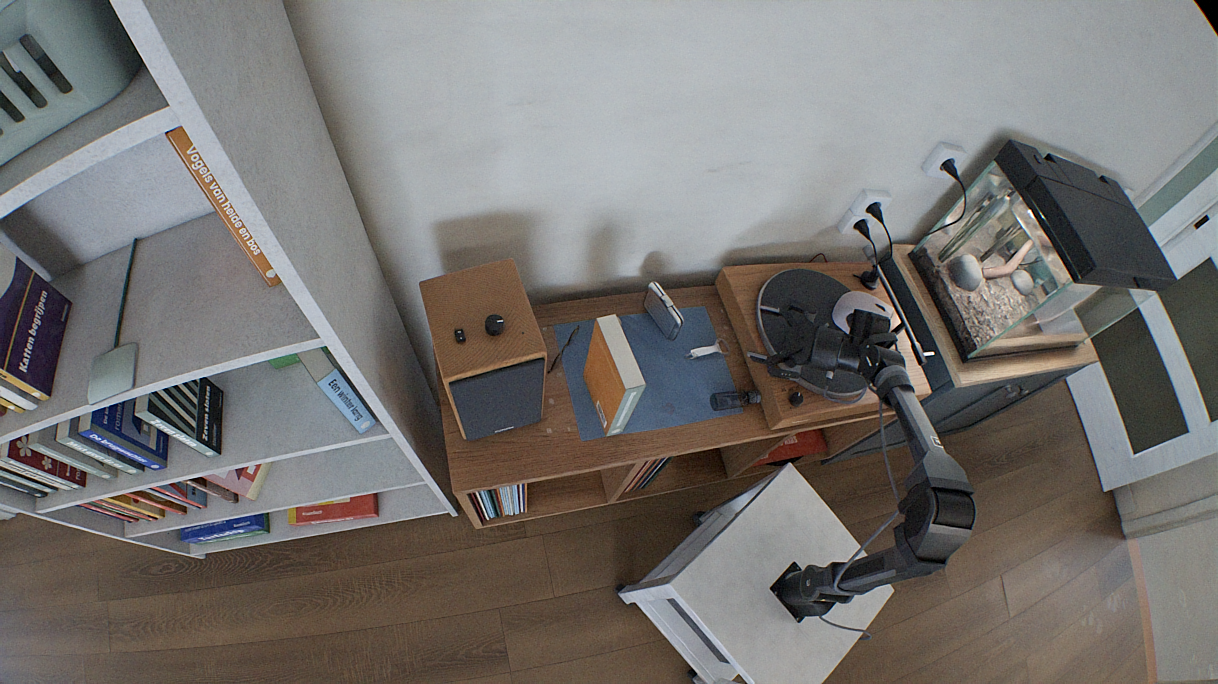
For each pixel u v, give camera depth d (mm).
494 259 898
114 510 936
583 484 1296
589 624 1403
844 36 471
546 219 817
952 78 508
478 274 714
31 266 513
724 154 708
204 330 519
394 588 1425
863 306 811
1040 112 527
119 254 563
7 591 1354
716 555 888
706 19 465
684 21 468
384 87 509
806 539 897
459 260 880
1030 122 559
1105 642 1322
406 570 1441
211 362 506
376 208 711
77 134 218
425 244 819
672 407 926
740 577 876
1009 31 386
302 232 421
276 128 356
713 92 584
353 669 1353
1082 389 1604
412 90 524
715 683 1149
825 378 846
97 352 513
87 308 536
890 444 1437
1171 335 1030
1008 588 1416
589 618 1408
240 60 272
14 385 442
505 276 714
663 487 1296
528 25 462
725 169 743
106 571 1405
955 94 539
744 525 904
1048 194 530
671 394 934
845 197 823
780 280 909
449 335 683
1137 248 522
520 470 888
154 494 955
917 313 947
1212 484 938
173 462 792
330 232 521
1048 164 559
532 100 574
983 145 645
